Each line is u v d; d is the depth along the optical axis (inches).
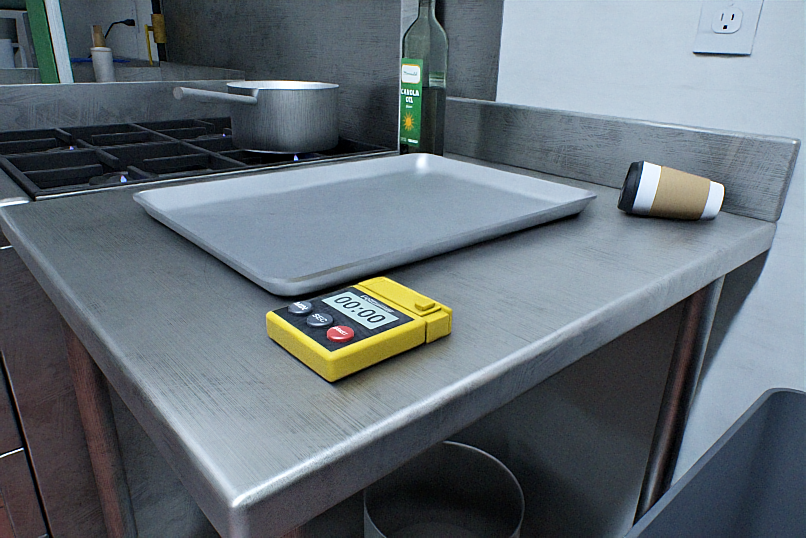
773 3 26.40
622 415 37.79
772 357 30.01
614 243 23.69
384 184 32.01
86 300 17.26
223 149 45.51
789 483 28.70
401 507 42.83
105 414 30.02
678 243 23.93
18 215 24.93
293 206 27.32
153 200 25.80
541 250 22.63
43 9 53.82
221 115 58.10
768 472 29.15
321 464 11.12
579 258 21.90
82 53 103.91
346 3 43.25
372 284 17.05
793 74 26.46
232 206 27.02
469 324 16.51
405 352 14.93
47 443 31.87
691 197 25.87
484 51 39.09
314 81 48.73
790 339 29.16
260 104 38.39
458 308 17.48
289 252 21.47
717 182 28.62
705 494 23.87
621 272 20.67
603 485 40.33
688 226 26.27
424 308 15.44
